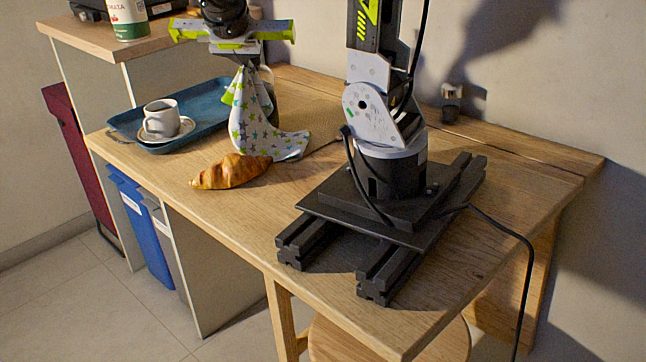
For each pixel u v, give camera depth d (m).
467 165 0.762
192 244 1.380
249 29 0.753
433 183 0.663
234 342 1.513
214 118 1.045
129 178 1.507
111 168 1.566
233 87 0.887
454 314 0.582
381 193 0.650
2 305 1.715
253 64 0.903
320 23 1.159
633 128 0.768
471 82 0.940
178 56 1.167
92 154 1.558
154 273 1.761
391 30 0.610
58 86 1.710
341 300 0.597
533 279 0.998
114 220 1.687
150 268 1.771
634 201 0.813
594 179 0.847
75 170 1.939
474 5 0.872
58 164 1.886
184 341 1.529
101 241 1.979
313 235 0.639
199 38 0.768
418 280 0.615
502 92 0.903
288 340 1.041
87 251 1.932
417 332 0.549
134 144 0.941
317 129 0.967
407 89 0.646
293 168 0.859
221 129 1.006
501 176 0.791
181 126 1.005
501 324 1.112
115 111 1.564
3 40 1.630
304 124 0.989
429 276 0.619
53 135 1.839
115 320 1.621
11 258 1.871
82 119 1.501
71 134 1.690
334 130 0.958
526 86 0.865
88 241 1.985
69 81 1.440
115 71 1.523
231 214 0.760
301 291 0.620
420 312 0.573
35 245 1.919
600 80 0.774
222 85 1.188
